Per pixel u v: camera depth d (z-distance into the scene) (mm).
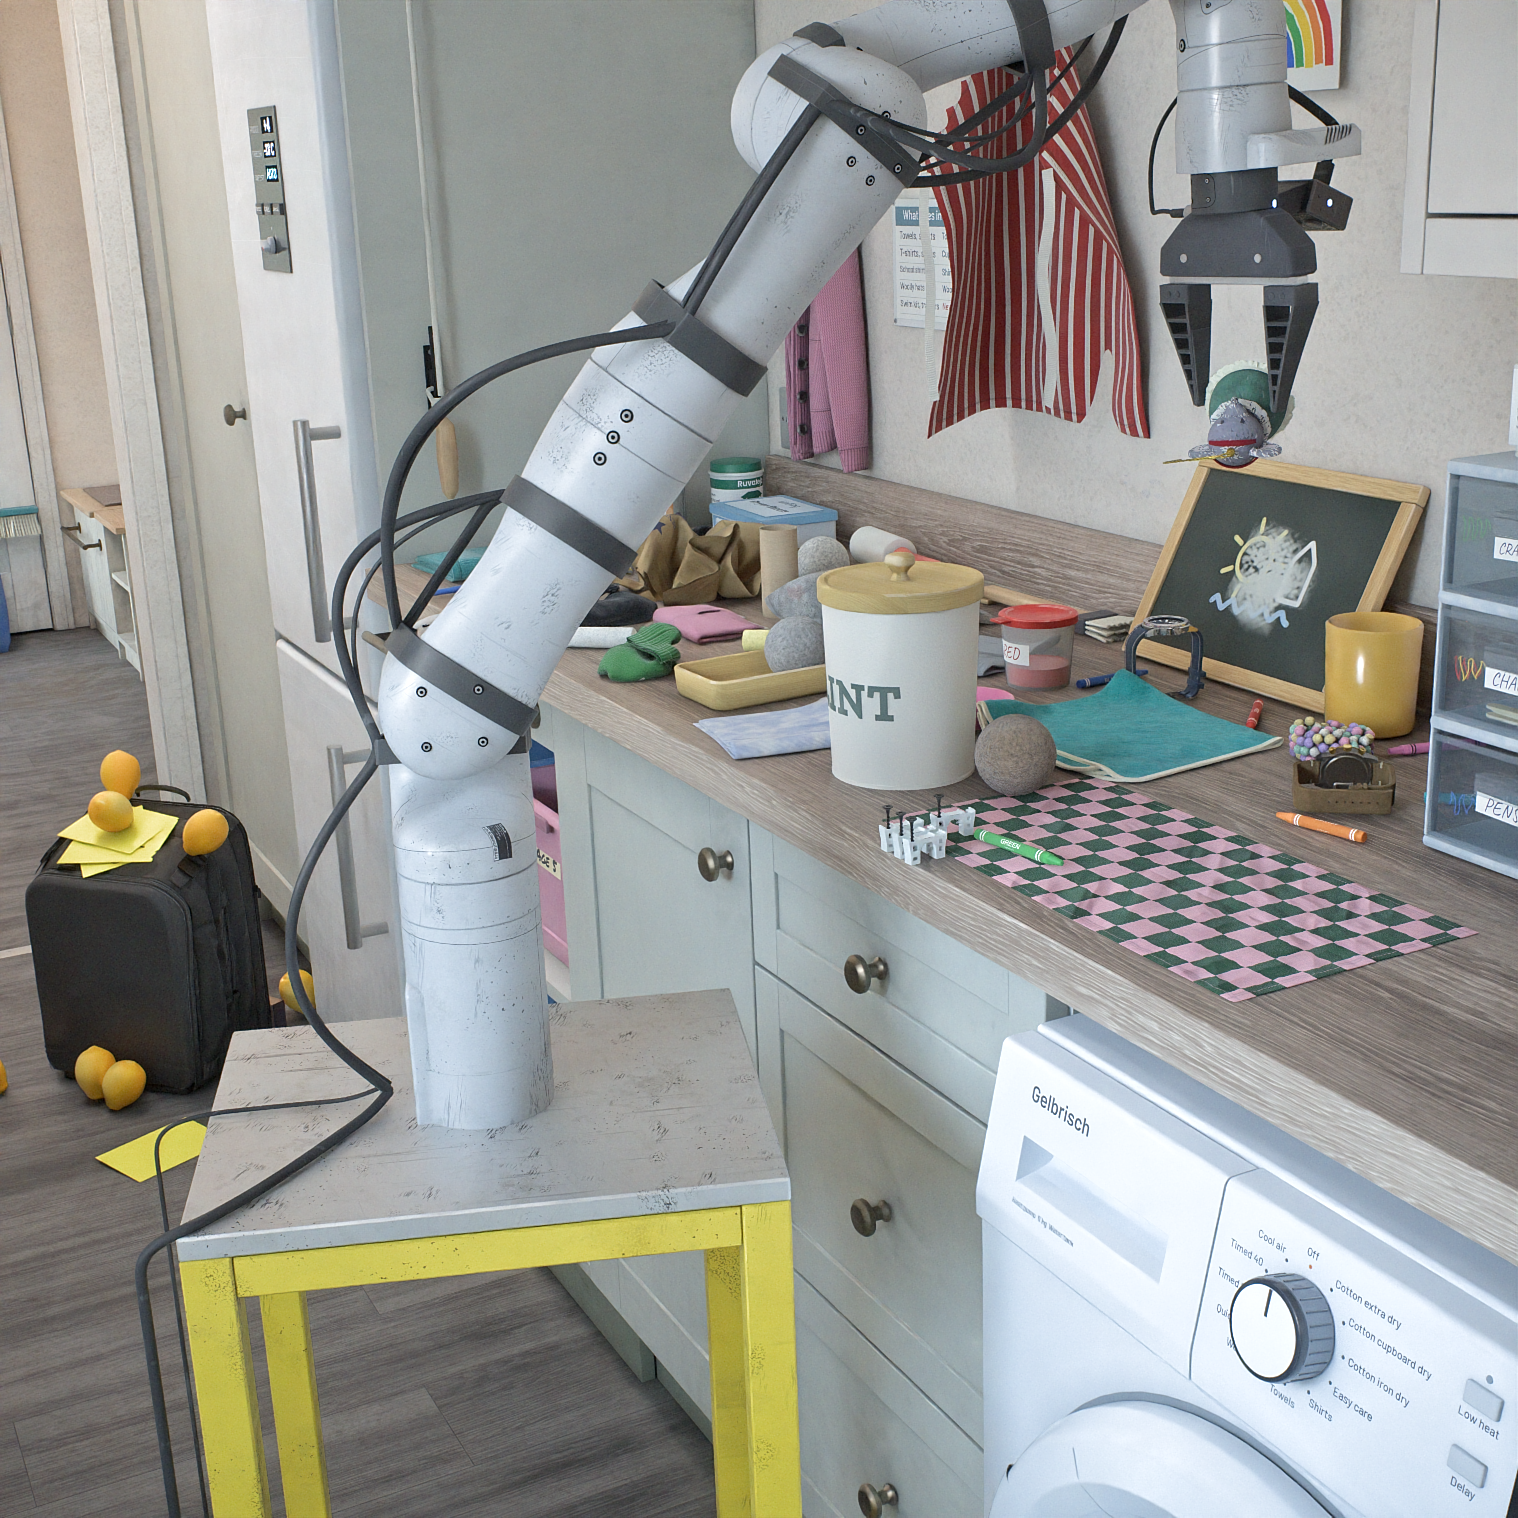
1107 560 2191
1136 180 2071
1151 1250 1229
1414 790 1593
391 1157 1283
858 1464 1786
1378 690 1711
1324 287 1858
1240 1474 1111
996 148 2167
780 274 1178
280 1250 1205
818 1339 1818
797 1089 1768
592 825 2110
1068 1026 1343
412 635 1221
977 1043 1477
